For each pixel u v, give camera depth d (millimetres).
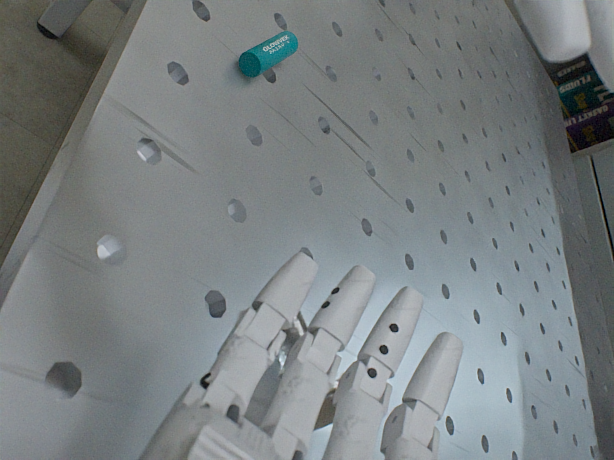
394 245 364
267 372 240
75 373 179
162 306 208
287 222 283
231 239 247
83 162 200
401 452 155
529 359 499
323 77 358
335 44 386
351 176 348
